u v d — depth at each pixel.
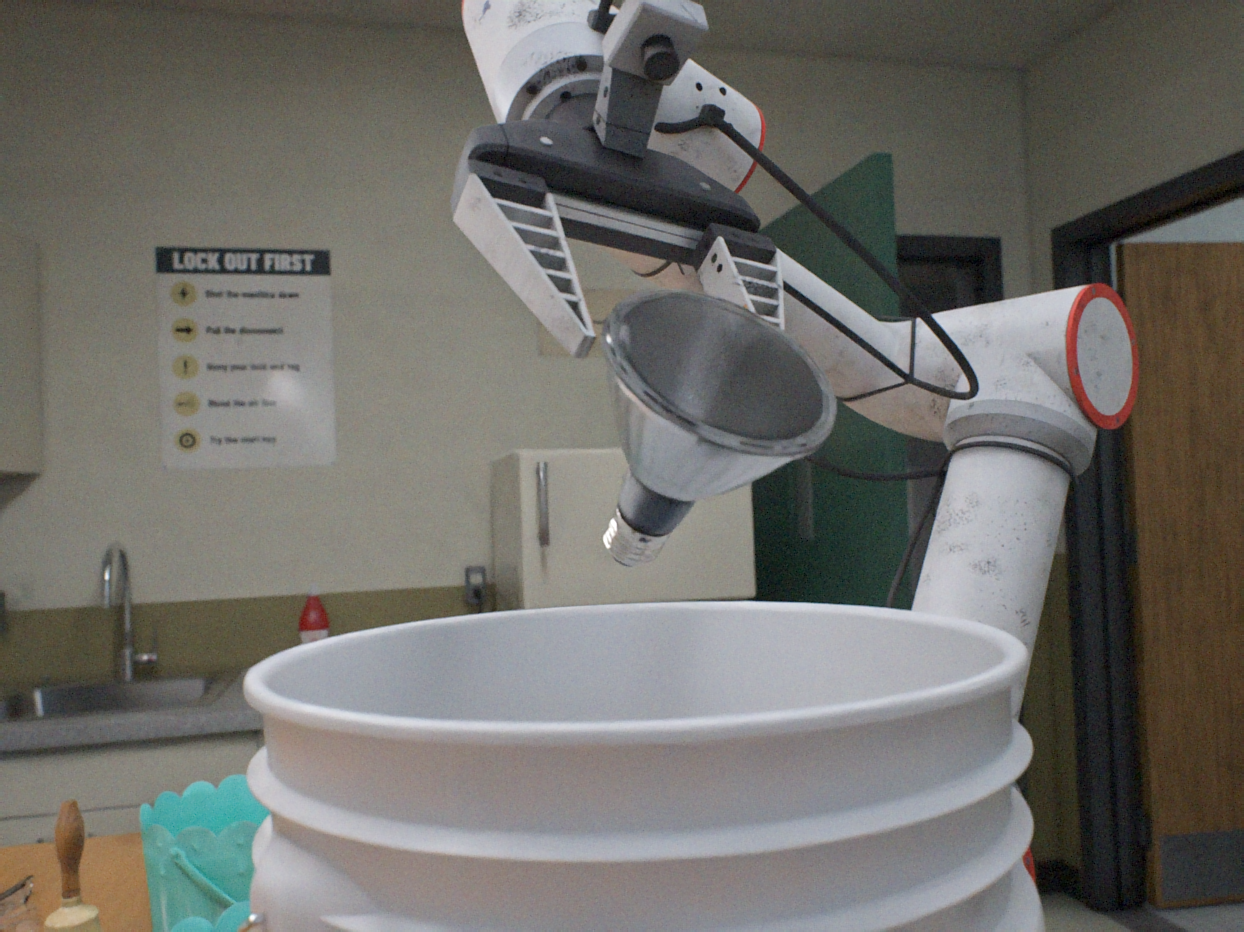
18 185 2.625
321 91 2.811
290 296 2.771
